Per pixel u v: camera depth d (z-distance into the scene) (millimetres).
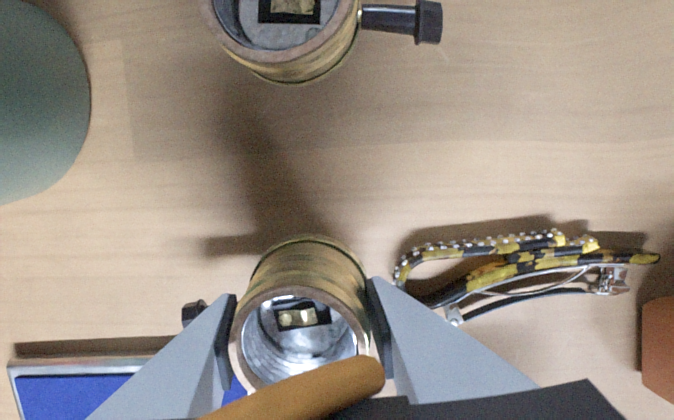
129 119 180
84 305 207
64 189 195
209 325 130
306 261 135
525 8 136
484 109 149
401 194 163
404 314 115
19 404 217
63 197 196
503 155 151
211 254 186
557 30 135
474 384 84
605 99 136
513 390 80
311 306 141
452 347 97
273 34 126
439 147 156
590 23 132
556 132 144
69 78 164
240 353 127
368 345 117
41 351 220
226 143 174
